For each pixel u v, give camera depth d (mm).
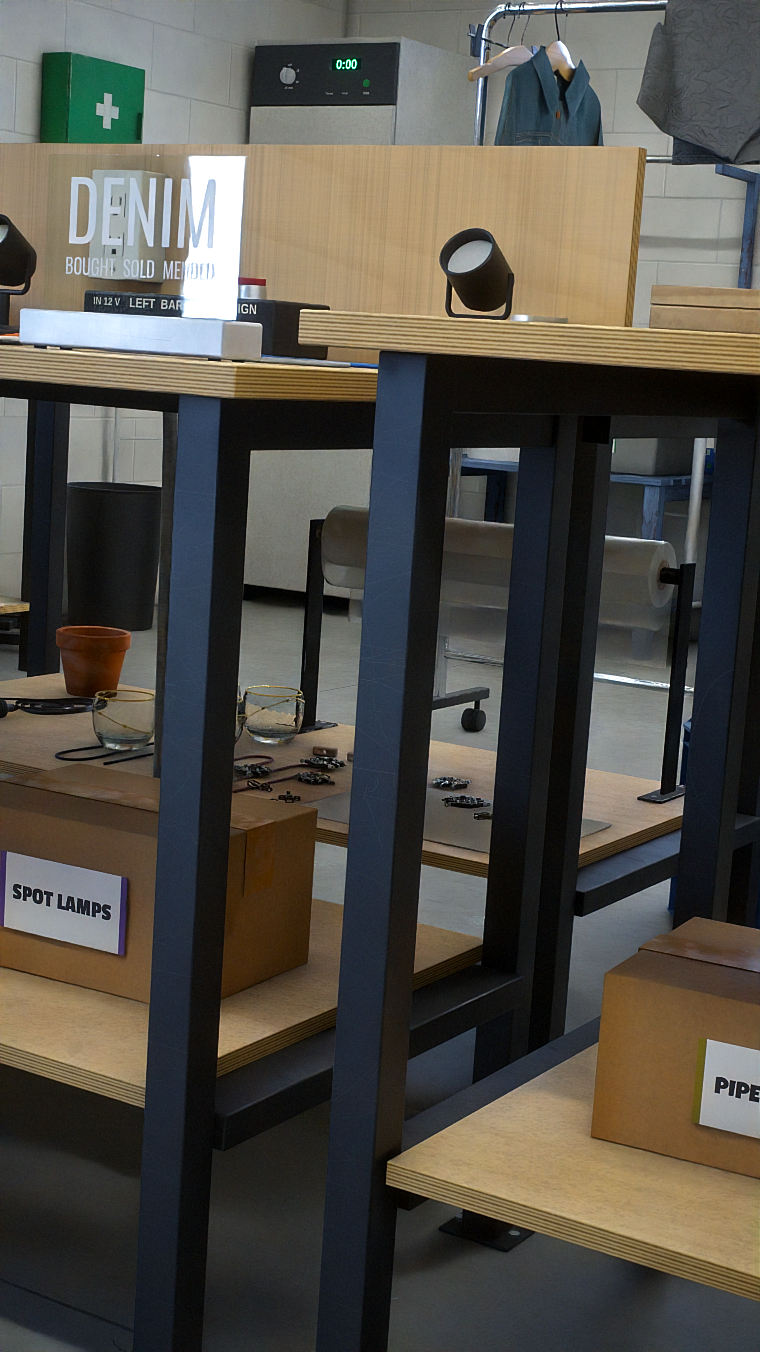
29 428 5167
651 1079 1515
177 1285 1580
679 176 6586
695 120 4193
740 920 2817
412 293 2061
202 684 1506
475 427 1798
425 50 6541
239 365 1417
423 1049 1844
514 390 1496
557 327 1279
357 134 6509
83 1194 2102
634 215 1927
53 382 1501
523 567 1955
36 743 2868
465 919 3220
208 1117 1584
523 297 1995
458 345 1318
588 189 1947
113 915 1786
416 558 1401
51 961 1830
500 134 4211
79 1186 2121
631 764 4563
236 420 1489
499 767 1991
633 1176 1475
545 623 1954
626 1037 1520
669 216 6618
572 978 2949
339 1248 1491
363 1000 1458
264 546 6861
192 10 6463
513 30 6847
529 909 2011
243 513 1513
